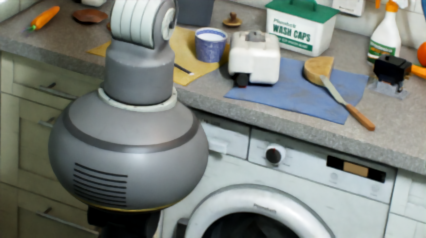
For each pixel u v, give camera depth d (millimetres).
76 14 3068
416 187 2621
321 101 2744
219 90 2745
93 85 2904
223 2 3274
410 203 2641
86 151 2222
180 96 2744
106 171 2207
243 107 2679
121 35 2239
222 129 2809
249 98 2718
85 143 2228
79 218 3093
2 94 3035
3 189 3171
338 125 2639
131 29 2213
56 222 3145
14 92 3015
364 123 2643
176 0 2231
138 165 2208
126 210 2259
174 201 2292
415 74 2931
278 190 2824
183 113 2325
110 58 2255
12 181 3144
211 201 2872
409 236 2671
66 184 2273
